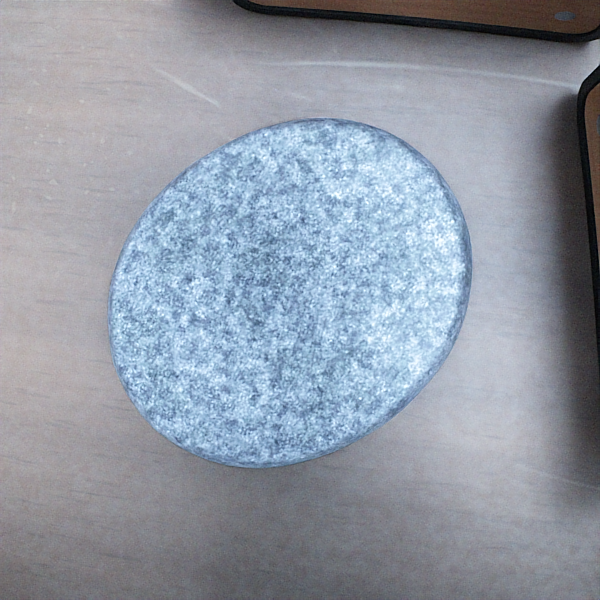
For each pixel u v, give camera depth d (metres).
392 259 0.134
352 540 0.163
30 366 0.170
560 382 0.161
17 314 0.171
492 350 0.163
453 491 0.162
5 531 0.169
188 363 0.136
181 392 0.136
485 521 0.161
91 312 0.169
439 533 0.162
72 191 0.171
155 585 0.166
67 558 0.167
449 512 0.162
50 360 0.170
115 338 0.137
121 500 0.167
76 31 0.173
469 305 0.163
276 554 0.164
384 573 0.162
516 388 0.162
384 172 0.135
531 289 0.163
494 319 0.163
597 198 0.156
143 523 0.166
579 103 0.160
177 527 0.166
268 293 0.135
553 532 0.160
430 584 0.161
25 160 0.172
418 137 0.166
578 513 0.160
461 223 0.135
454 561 0.161
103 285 0.169
